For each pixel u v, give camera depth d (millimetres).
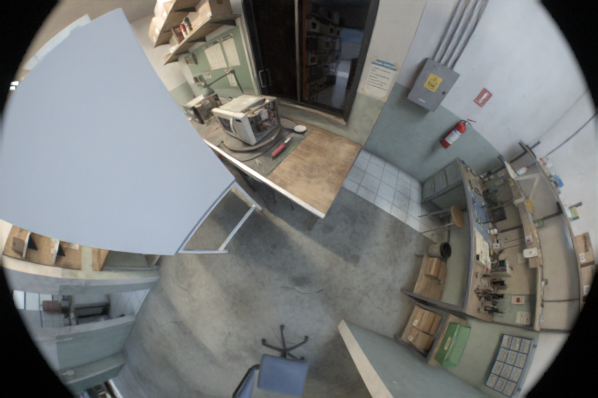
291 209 1594
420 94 838
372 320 880
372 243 1340
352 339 607
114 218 218
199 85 1359
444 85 592
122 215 252
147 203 358
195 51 771
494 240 400
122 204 247
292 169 796
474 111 542
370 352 440
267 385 328
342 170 787
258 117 777
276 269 1239
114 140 163
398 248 1274
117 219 231
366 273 1171
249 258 1293
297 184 740
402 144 1561
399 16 169
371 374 249
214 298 1019
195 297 989
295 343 803
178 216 550
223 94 1316
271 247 1363
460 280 637
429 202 1413
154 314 718
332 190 716
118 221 236
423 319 617
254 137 802
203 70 1026
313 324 920
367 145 2027
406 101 1077
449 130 912
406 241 1305
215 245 1349
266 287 1134
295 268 1245
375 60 398
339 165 808
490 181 671
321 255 1310
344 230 1442
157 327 624
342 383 469
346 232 1429
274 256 1312
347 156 849
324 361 667
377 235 1384
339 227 1463
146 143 277
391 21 205
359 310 963
